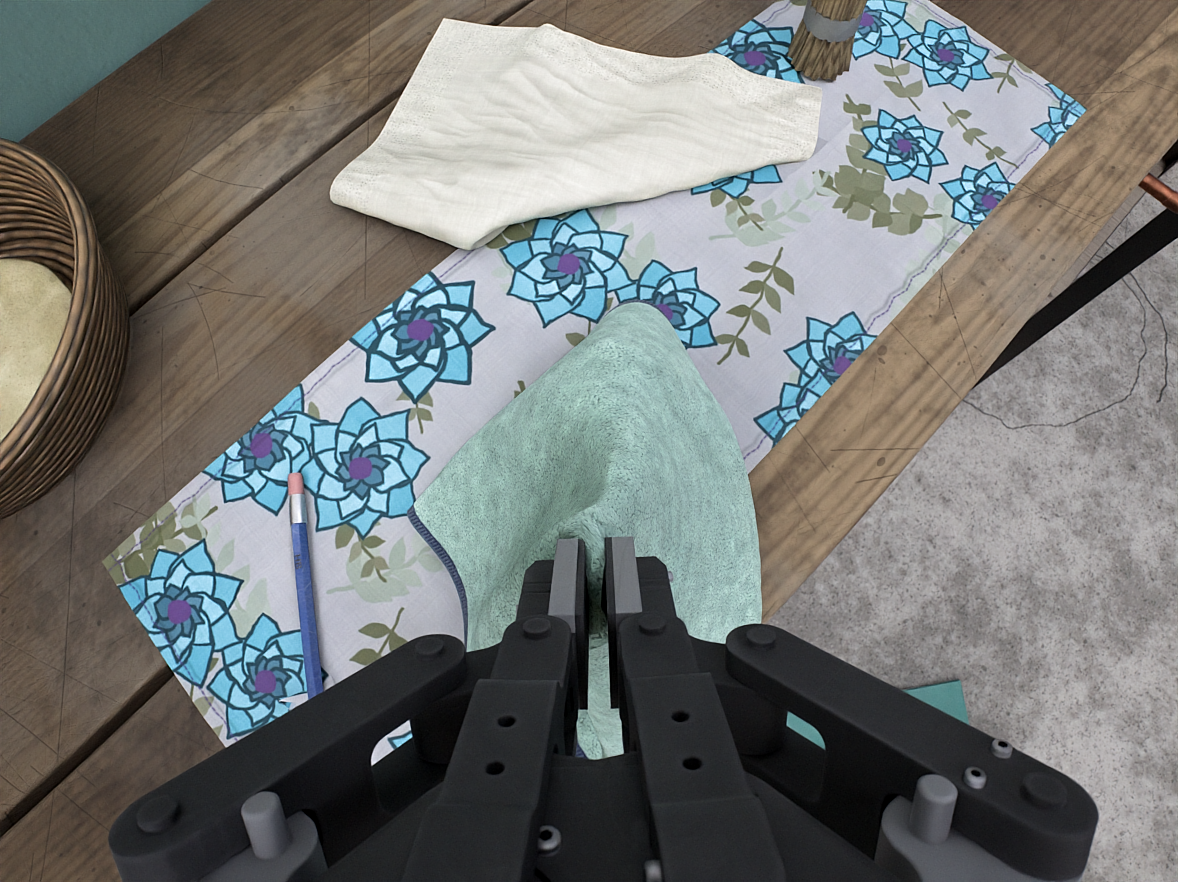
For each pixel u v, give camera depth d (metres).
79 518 0.305
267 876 0.079
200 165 0.362
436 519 0.287
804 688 0.101
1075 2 0.374
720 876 0.063
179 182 0.360
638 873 0.073
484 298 0.328
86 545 0.301
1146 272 1.166
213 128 0.370
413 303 0.329
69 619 0.291
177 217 0.353
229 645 0.285
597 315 0.323
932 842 0.080
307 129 0.365
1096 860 0.898
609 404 0.214
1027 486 1.062
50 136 0.376
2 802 0.269
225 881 0.079
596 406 0.215
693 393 0.252
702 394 0.258
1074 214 0.331
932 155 0.343
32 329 0.320
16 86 0.364
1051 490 1.058
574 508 0.201
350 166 0.341
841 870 0.071
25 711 0.280
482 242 0.332
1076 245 0.326
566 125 0.345
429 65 0.373
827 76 0.355
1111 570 1.016
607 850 0.076
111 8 0.372
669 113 0.340
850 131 0.349
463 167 0.326
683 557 0.213
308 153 0.361
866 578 1.034
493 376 0.316
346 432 0.311
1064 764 0.938
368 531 0.298
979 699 0.972
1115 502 1.047
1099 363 1.118
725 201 0.338
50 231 0.342
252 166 0.360
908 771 0.086
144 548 0.299
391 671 0.110
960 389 0.306
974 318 0.316
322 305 0.332
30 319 0.322
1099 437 1.080
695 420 0.247
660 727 0.088
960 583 1.024
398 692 0.105
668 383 0.240
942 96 0.355
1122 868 0.894
